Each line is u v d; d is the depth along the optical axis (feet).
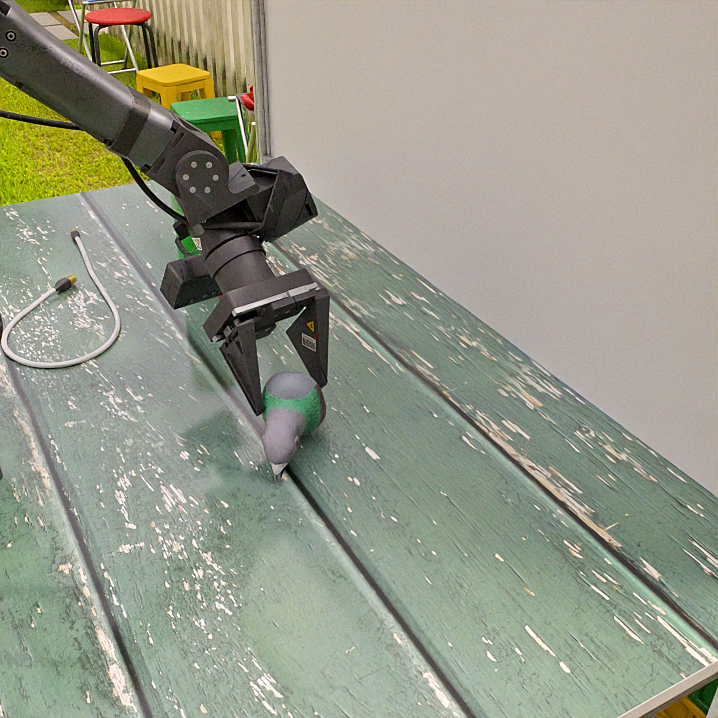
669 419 2.753
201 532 2.509
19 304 3.652
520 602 2.298
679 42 2.350
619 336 2.859
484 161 3.269
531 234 3.132
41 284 3.807
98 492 2.651
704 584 2.358
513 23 2.925
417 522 2.553
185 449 2.834
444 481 2.711
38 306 3.638
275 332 3.476
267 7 4.629
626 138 2.609
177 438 2.883
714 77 2.281
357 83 3.977
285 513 2.580
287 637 2.193
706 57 2.287
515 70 2.978
